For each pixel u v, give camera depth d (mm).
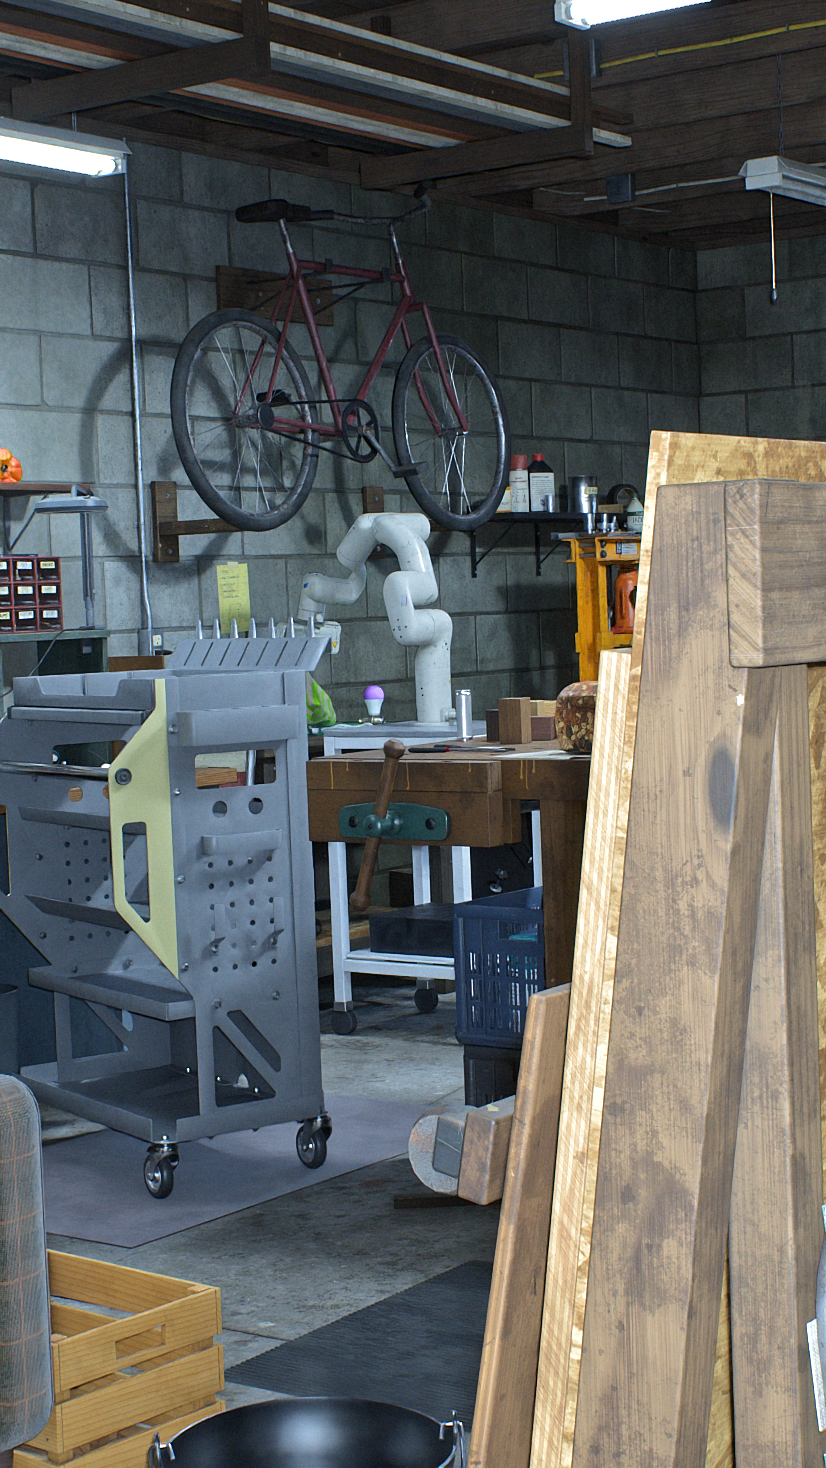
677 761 1165
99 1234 4433
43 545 6349
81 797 5504
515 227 8229
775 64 6678
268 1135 5203
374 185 5931
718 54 6105
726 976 1167
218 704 4706
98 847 5283
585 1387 1222
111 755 6199
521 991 4609
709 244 9237
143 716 4623
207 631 6896
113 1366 3091
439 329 7854
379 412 7582
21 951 5843
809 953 1206
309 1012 4839
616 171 7694
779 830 1180
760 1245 1202
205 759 6350
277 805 4788
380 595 7587
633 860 1183
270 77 4958
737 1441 1218
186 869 4670
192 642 5326
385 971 6280
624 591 7774
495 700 8130
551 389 8421
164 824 4640
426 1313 3863
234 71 4609
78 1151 5121
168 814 4645
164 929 4646
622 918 1189
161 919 4641
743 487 1121
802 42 5967
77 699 4894
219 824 4714
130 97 4799
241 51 4595
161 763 4633
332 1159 4955
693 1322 1191
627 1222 1200
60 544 6401
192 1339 3199
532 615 8318
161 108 6414
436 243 7840
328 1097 5576
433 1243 4291
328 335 7367
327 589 6661
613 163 7699
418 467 6847
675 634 1161
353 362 7478
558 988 1301
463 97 5271
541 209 8581
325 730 6627
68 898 5245
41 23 4427
